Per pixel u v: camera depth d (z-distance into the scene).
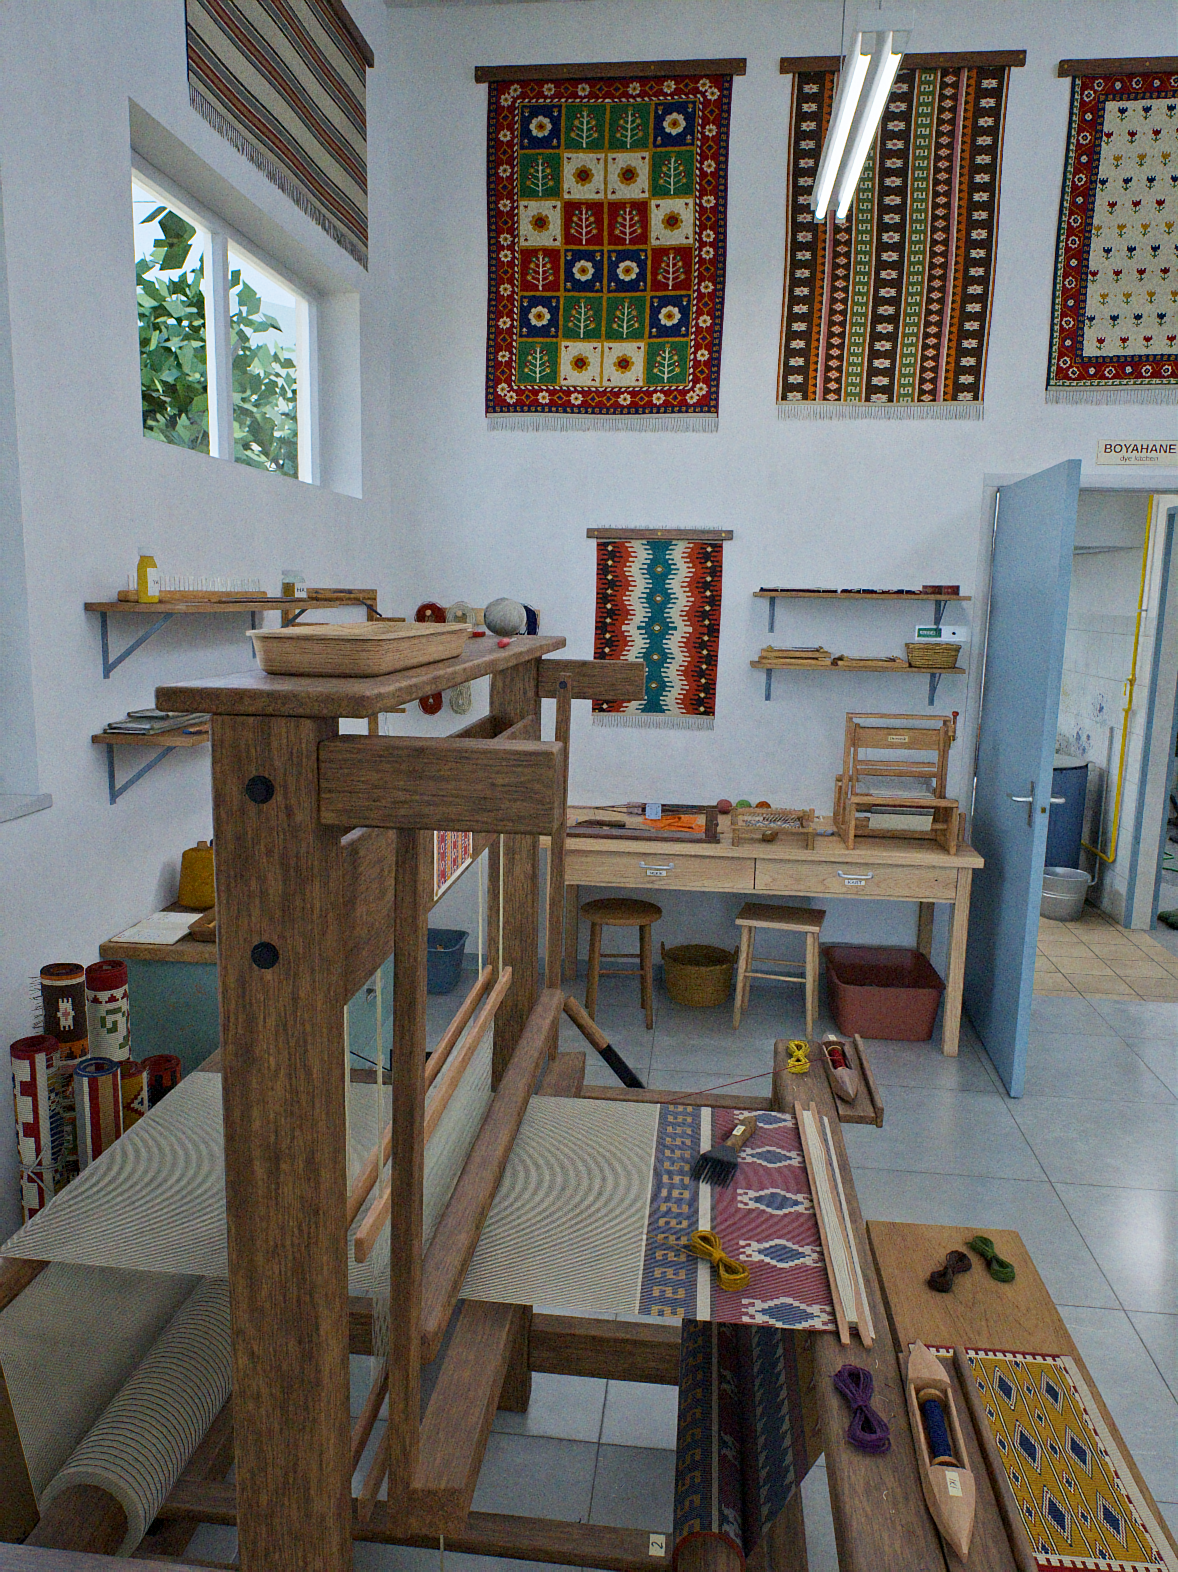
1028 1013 3.761
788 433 4.499
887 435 4.457
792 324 4.424
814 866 4.098
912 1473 1.100
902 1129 3.584
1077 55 4.161
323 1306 0.990
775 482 4.536
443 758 0.899
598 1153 1.709
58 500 2.341
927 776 4.213
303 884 0.925
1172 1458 2.226
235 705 0.906
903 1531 1.031
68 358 2.356
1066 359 4.325
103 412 2.498
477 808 0.903
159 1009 2.586
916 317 4.368
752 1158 1.702
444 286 4.559
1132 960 5.329
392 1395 1.089
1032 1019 4.550
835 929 4.810
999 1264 1.914
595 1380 2.413
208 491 3.029
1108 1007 4.703
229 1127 0.970
